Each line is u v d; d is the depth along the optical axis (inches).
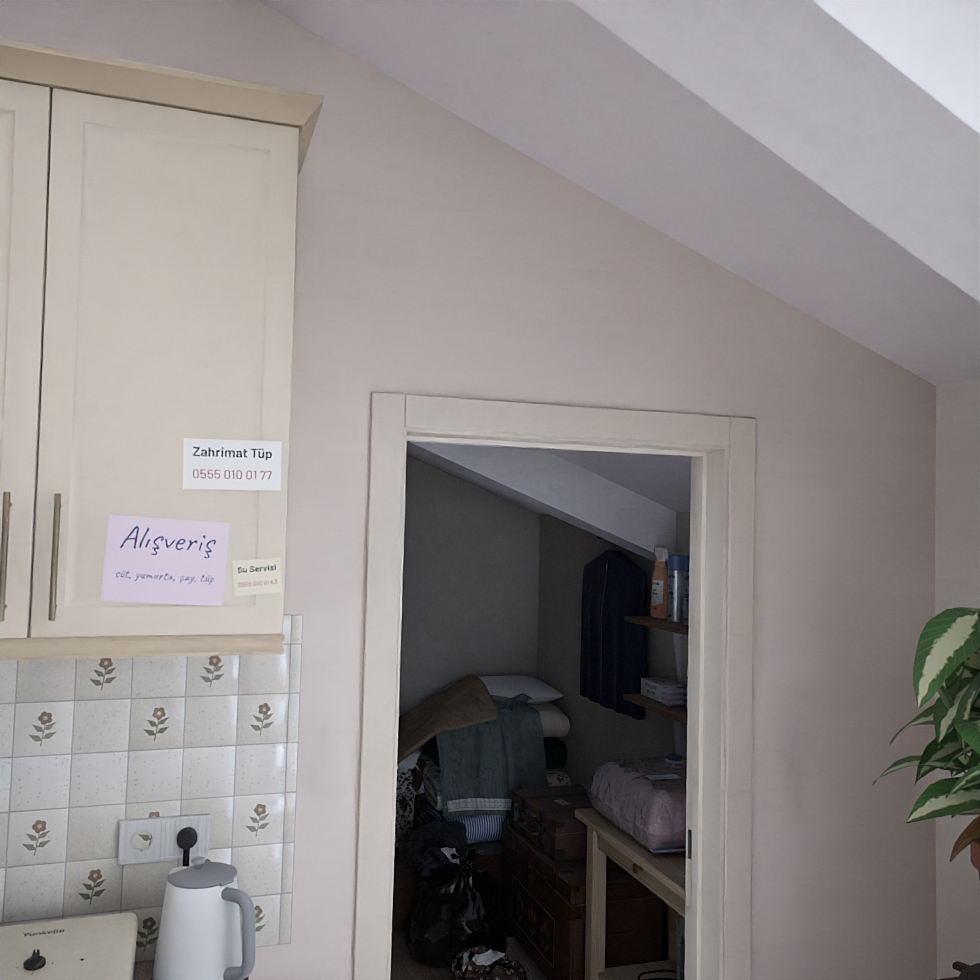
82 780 71.24
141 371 61.80
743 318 90.75
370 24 74.44
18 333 59.59
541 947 145.78
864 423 94.73
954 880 93.40
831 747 92.31
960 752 69.51
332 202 78.70
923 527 96.58
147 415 61.83
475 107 80.01
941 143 38.41
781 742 90.58
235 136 64.11
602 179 83.28
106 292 61.30
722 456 89.84
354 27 75.68
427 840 158.26
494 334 82.79
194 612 62.31
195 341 62.91
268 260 64.52
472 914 149.27
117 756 72.04
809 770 91.45
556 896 140.91
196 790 73.72
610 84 69.95
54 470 59.98
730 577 88.71
